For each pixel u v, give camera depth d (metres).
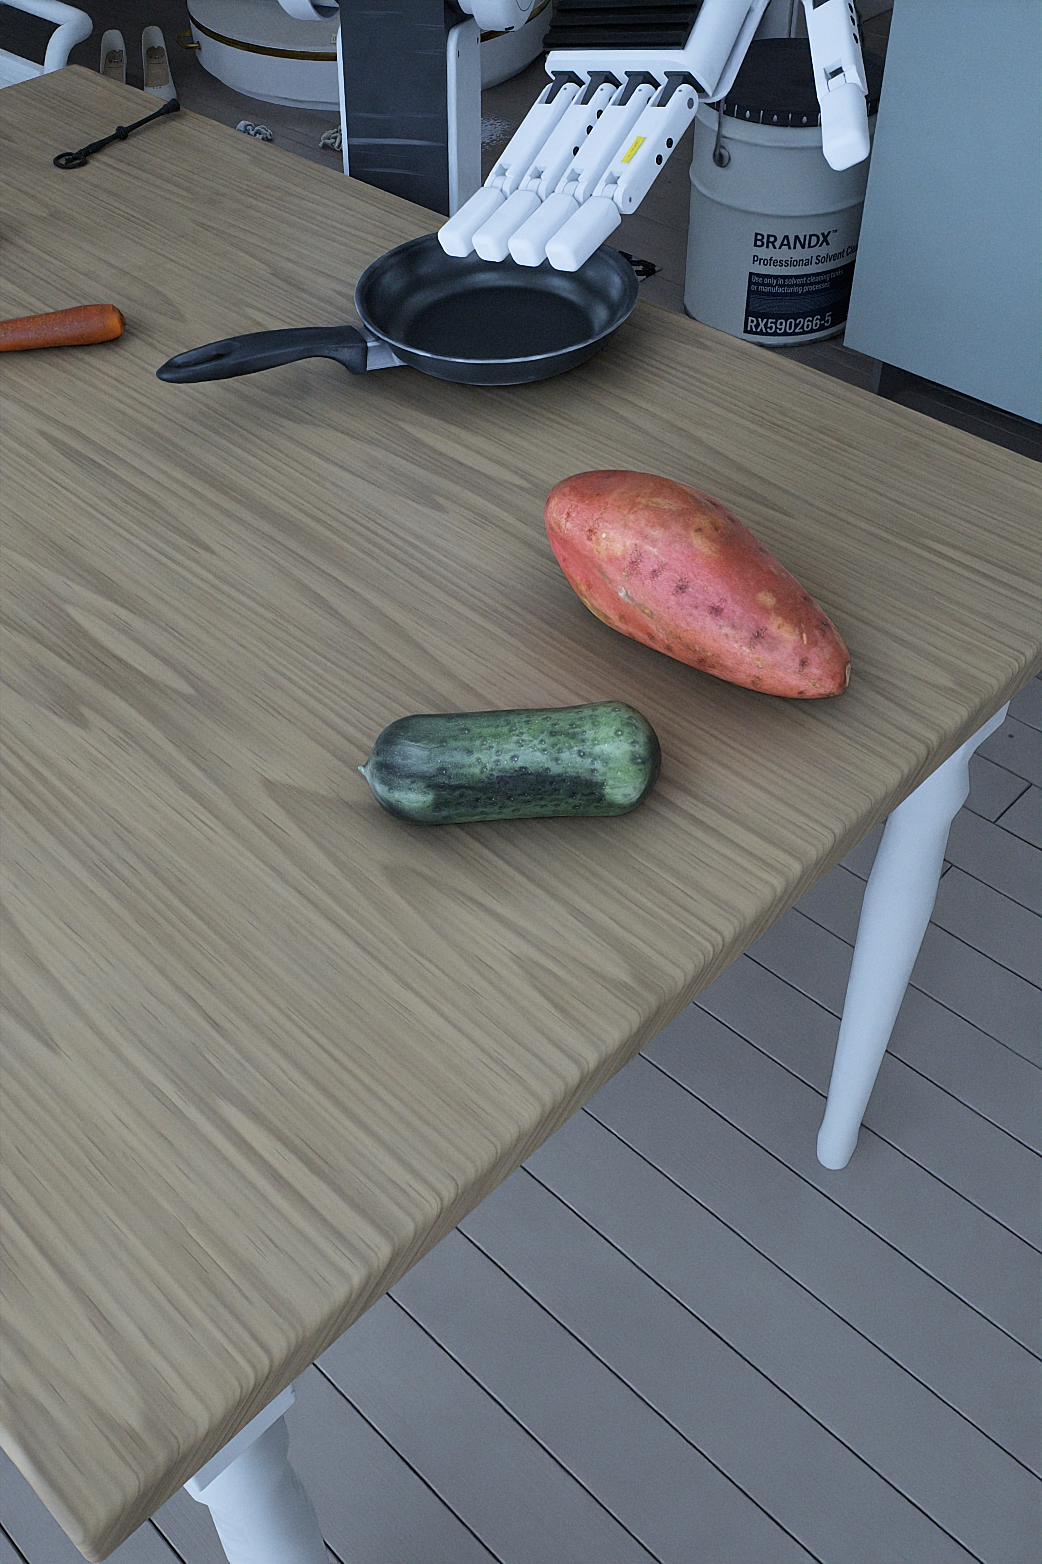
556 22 0.568
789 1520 1.186
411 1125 0.595
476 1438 1.239
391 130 1.313
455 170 1.328
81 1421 0.514
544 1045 0.621
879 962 1.158
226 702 0.781
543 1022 0.629
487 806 0.689
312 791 0.732
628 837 0.704
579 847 0.700
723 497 0.904
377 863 0.697
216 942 0.665
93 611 0.840
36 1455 0.506
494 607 0.833
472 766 0.681
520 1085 0.607
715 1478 1.210
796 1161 1.416
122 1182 0.580
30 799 0.733
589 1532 1.184
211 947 0.663
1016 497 0.896
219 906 0.680
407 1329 1.308
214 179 1.264
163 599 0.846
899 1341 1.288
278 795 0.731
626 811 0.699
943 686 0.775
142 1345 0.533
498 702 0.775
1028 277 2.057
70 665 0.806
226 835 0.712
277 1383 0.536
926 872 1.077
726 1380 1.268
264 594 0.847
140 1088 0.611
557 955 0.655
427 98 1.290
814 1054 1.502
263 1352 0.530
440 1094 0.605
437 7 1.244
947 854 1.692
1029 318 2.090
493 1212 1.386
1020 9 1.865
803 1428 1.237
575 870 0.690
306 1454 1.233
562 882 0.685
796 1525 1.183
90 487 0.931
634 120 0.546
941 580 0.840
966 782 1.023
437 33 1.256
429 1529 1.189
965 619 0.814
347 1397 1.267
